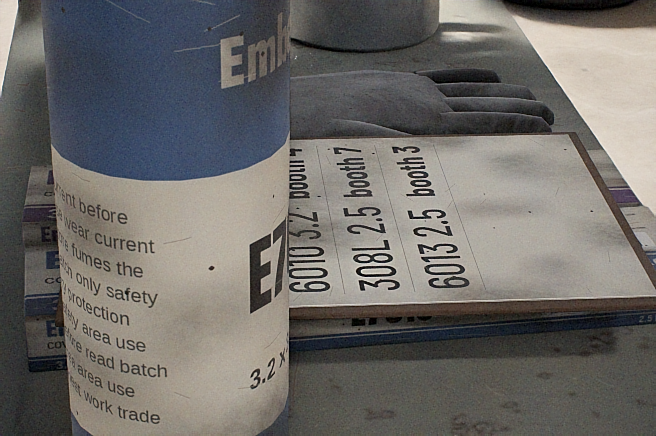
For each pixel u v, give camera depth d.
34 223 0.864
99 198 0.481
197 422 0.515
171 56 0.454
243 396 0.520
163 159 0.469
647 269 0.816
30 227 0.865
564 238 0.844
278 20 0.475
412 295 0.784
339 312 0.769
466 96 1.083
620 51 1.917
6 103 1.110
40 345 0.777
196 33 0.453
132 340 0.501
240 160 0.479
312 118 1.024
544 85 1.159
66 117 0.478
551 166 0.930
